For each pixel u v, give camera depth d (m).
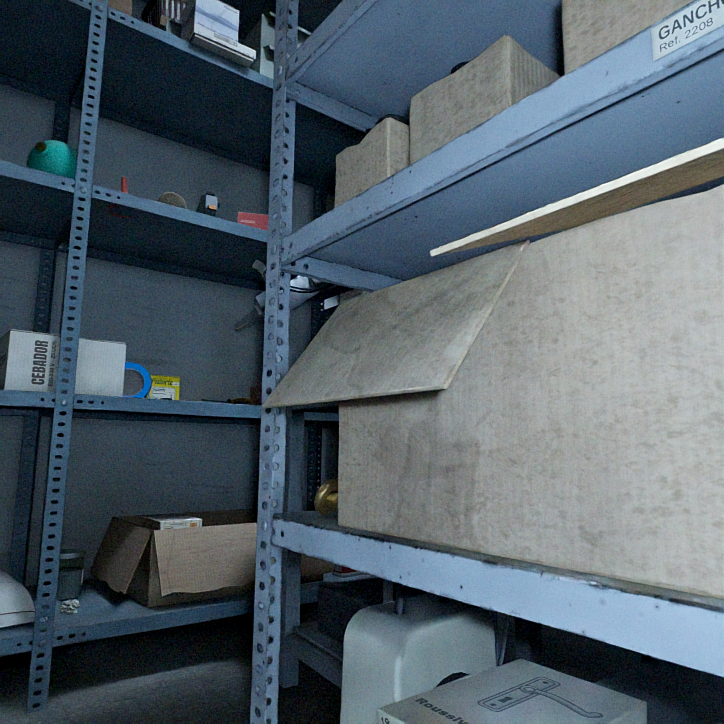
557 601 0.400
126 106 1.942
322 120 2.013
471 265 0.510
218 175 2.211
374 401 0.626
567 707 0.592
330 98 0.920
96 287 1.892
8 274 1.743
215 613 1.481
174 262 2.014
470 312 0.445
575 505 0.422
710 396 0.358
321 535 0.640
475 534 0.493
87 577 1.775
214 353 2.115
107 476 1.844
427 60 0.831
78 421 1.812
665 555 0.368
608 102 0.416
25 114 1.825
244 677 1.415
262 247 1.855
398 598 0.748
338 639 1.233
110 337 1.900
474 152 0.509
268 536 0.731
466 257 0.855
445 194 0.646
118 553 1.570
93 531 1.800
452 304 0.477
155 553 1.469
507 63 0.505
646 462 0.384
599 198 0.276
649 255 0.396
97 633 1.312
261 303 1.560
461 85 0.544
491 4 0.726
